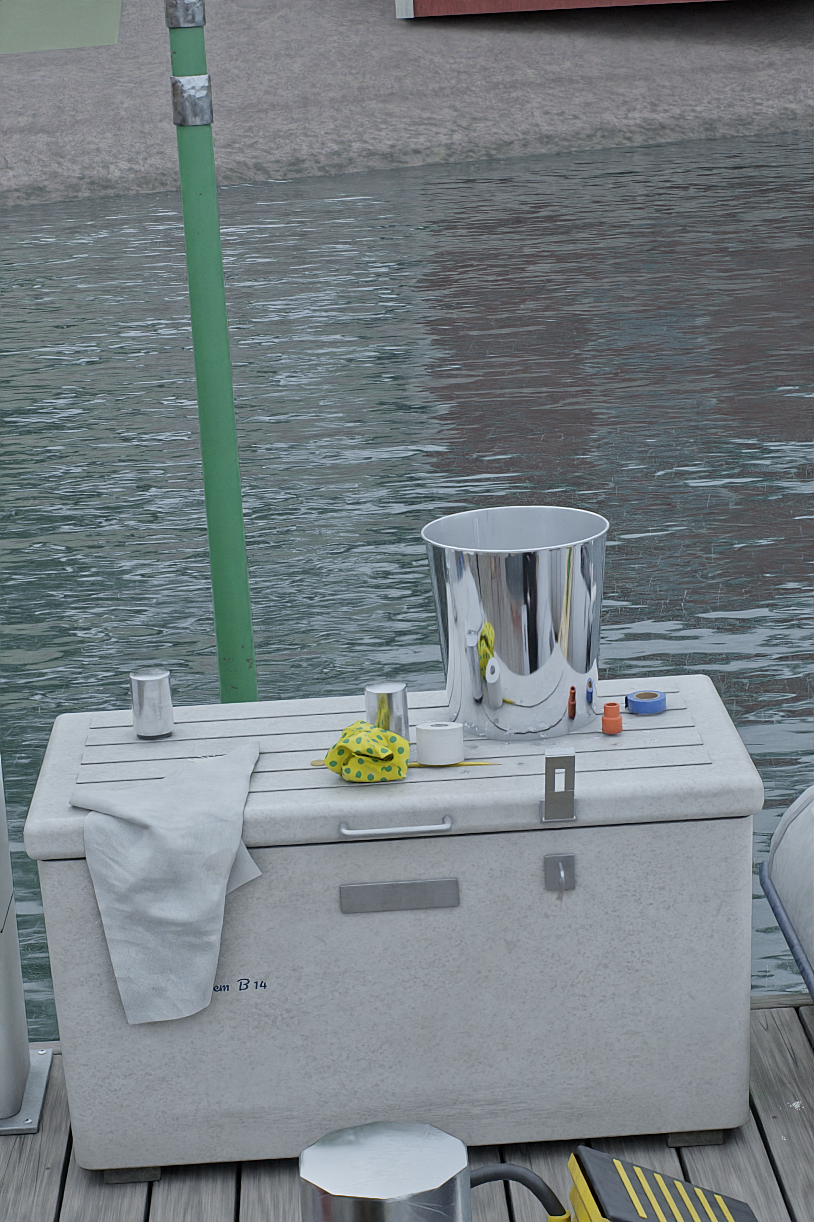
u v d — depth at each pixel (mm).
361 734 3746
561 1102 3844
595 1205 3427
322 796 3729
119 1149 3837
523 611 3849
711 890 3761
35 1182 3891
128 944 3725
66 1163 3978
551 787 3652
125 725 4083
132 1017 3759
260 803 3715
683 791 3709
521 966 3782
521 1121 3850
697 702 4050
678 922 3773
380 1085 3825
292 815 3696
